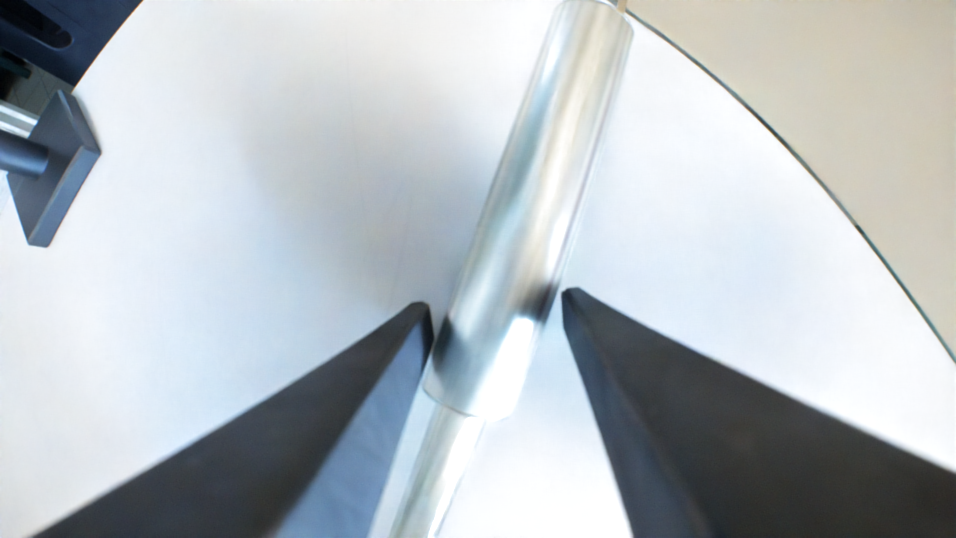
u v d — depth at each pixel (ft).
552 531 0.327
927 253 0.256
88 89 0.460
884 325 0.308
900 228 0.271
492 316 0.275
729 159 0.348
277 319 0.375
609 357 0.186
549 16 0.382
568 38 0.275
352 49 0.400
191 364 0.381
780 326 0.325
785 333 0.324
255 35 0.421
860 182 0.284
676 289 0.341
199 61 0.428
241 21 0.428
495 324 0.275
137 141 0.426
